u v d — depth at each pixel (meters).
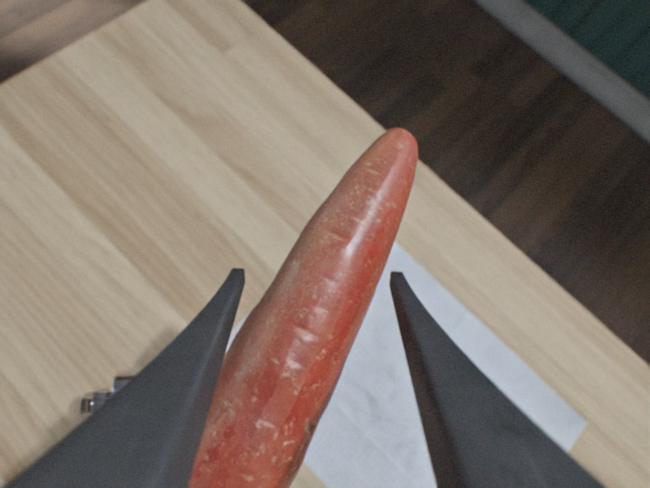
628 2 1.455
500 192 1.533
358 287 0.130
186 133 0.483
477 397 0.089
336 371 0.131
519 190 1.546
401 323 0.123
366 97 1.588
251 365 0.123
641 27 1.475
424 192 0.498
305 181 0.483
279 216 0.466
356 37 1.669
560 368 0.453
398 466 0.403
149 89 0.495
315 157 0.494
